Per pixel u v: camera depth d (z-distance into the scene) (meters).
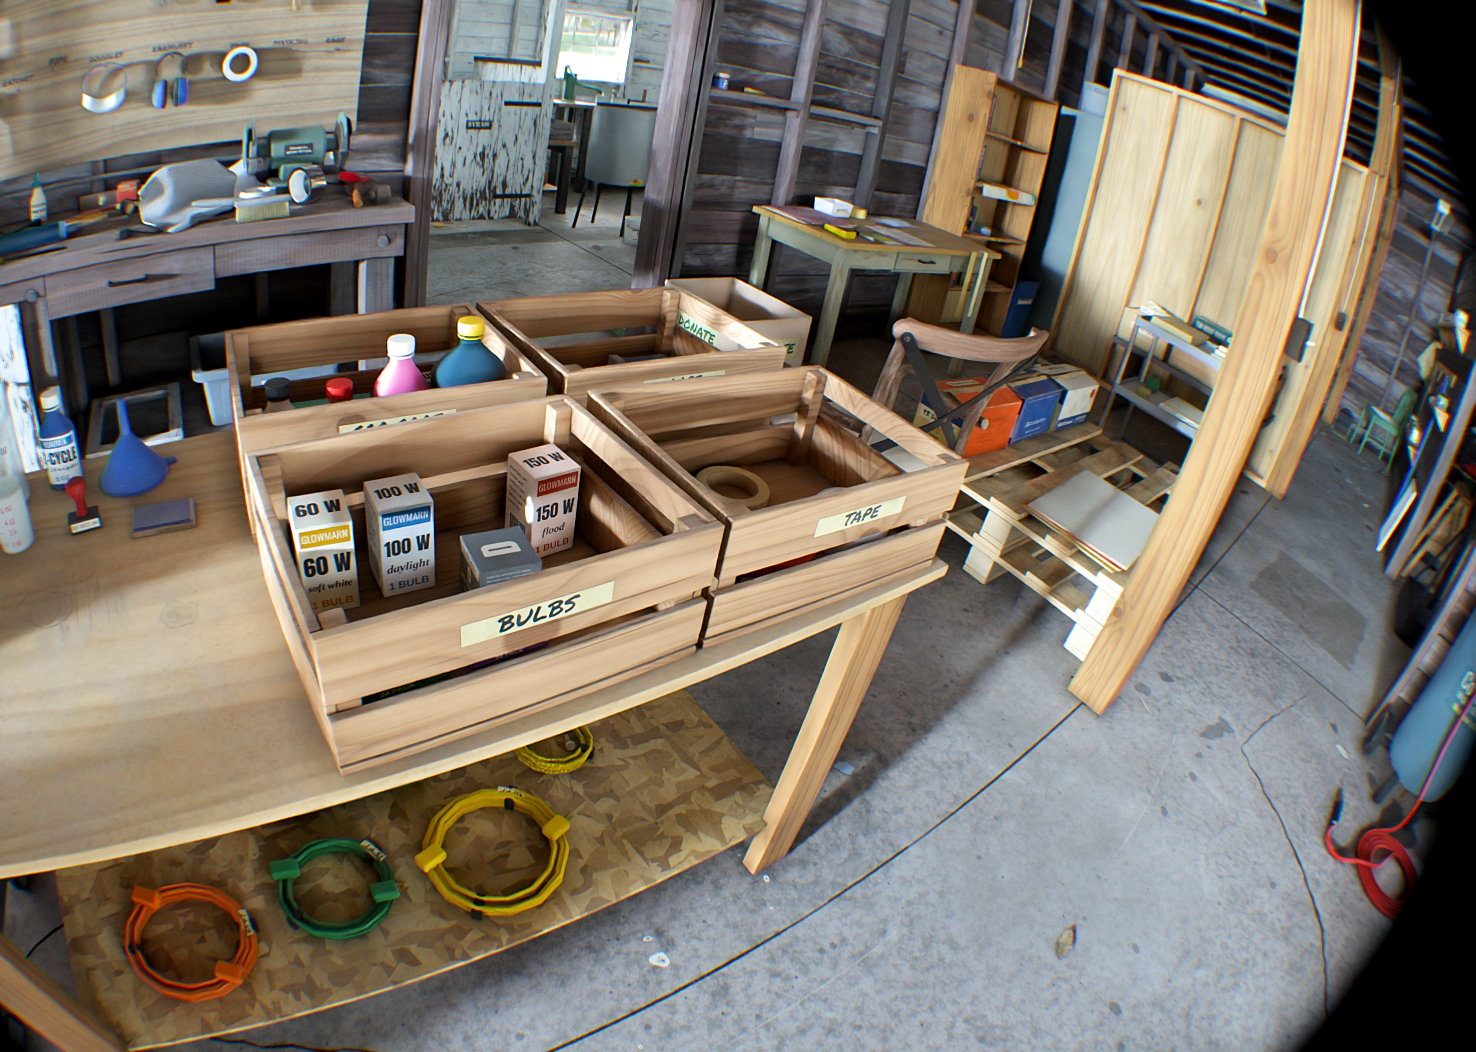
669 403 1.047
